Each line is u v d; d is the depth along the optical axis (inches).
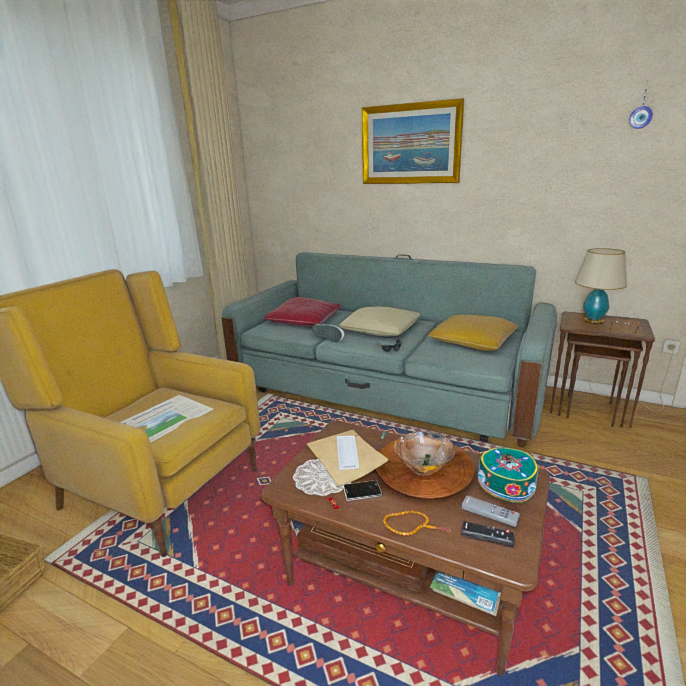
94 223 98.54
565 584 67.07
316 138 132.02
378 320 115.21
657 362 112.78
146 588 68.62
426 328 121.19
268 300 133.66
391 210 129.51
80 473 72.23
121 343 90.05
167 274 115.30
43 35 82.18
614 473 90.24
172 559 73.62
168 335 91.53
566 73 101.00
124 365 90.18
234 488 89.54
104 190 99.95
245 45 131.83
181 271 119.48
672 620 61.32
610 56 96.66
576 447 99.27
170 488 71.06
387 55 115.98
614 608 63.24
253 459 93.10
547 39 100.41
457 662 57.09
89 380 84.06
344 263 134.40
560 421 109.30
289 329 122.59
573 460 95.05
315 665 57.28
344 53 120.45
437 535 53.64
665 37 91.83
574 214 109.74
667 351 110.51
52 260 88.98
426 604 58.39
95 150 96.91
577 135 104.04
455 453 68.32
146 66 102.08
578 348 105.60
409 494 59.21
